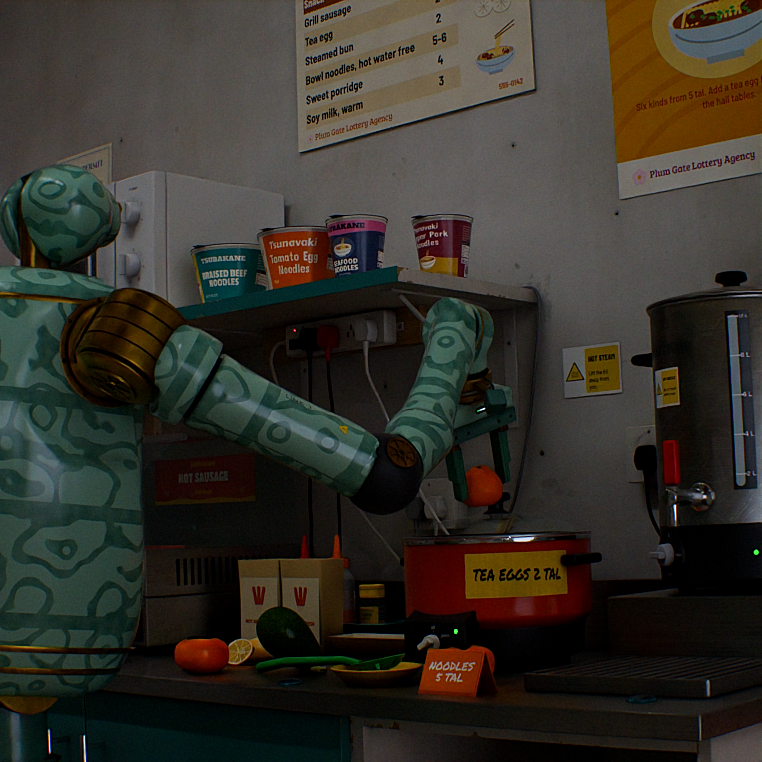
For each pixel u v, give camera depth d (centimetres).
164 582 239.1
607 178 228.2
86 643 156.7
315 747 182.9
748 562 179.8
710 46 216.1
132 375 149.1
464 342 178.3
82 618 155.6
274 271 233.7
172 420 153.1
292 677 197.4
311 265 232.2
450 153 250.5
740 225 211.5
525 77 239.5
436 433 165.3
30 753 161.8
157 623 237.0
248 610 242.8
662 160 221.1
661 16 222.3
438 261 225.3
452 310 181.3
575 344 230.7
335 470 157.3
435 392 170.4
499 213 242.5
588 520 227.0
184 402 151.0
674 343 187.9
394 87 259.5
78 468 153.3
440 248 225.2
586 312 229.6
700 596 182.0
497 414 186.5
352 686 184.3
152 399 152.9
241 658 216.5
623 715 150.0
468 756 195.3
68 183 170.5
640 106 224.3
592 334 228.6
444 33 252.1
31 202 170.6
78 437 155.4
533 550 193.5
